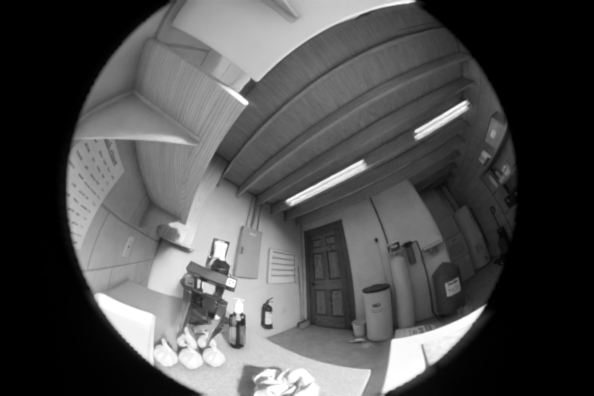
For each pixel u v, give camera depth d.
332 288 1.621
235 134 1.267
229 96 0.124
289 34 0.077
